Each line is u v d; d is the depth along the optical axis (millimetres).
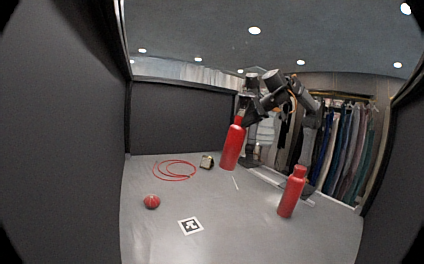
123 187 530
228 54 2518
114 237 226
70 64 98
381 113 1123
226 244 330
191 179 723
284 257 257
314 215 425
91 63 167
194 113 1099
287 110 2494
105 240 163
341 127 1571
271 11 1008
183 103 1036
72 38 82
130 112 850
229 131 529
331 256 196
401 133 156
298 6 790
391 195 129
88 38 125
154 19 1320
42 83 52
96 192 199
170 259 253
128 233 301
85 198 141
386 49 489
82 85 149
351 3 380
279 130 2454
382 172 265
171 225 385
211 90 1134
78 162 141
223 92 1188
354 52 1024
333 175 1578
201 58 2923
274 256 269
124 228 315
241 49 2185
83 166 158
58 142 90
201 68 3400
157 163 858
